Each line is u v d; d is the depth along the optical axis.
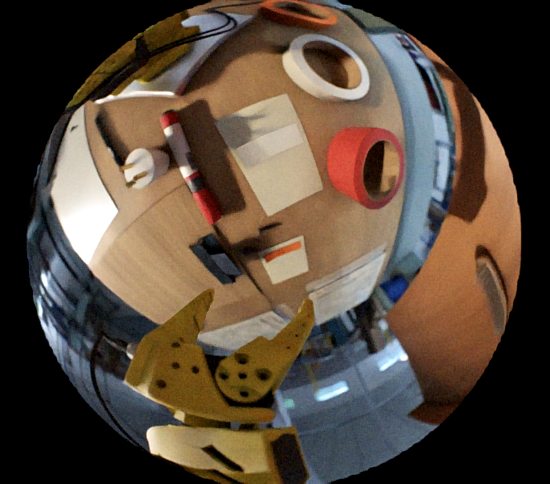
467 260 0.071
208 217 0.149
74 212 0.065
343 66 0.072
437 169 0.999
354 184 0.130
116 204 0.111
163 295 0.221
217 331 0.343
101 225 0.110
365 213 0.226
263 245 0.212
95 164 0.063
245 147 0.128
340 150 0.130
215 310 0.287
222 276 0.211
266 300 0.303
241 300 0.282
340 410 2.871
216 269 0.200
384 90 0.089
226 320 0.324
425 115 0.166
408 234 0.525
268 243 0.212
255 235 0.199
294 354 0.057
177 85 0.056
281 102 0.106
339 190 0.181
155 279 0.194
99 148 0.055
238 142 0.125
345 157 0.125
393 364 3.966
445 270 0.125
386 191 0.153
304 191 0.176
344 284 0.343
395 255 0.596
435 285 0.154
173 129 0.086
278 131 0.126
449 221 0.103
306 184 0.171
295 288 0.301
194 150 0.117
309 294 0.320
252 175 0.150
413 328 0.228
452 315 0.094
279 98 0.102
